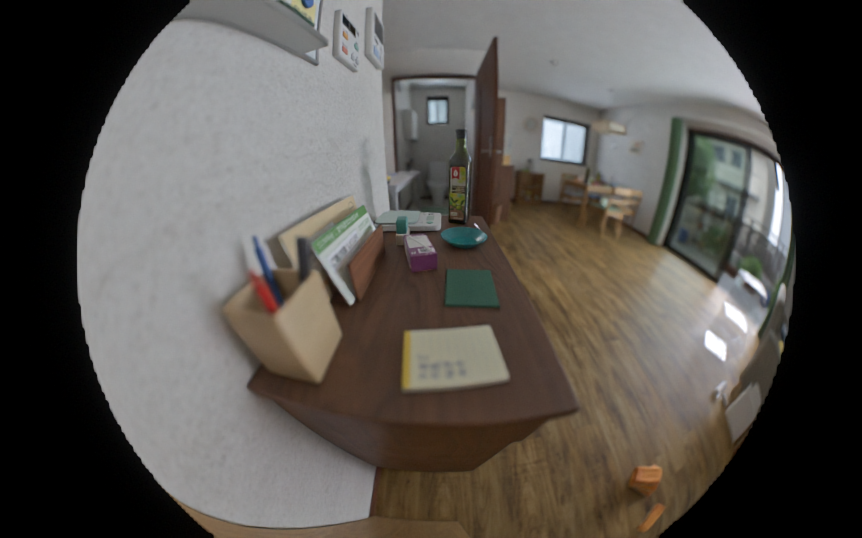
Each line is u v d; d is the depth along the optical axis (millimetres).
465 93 3318
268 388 158
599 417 614
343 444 282
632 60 1025
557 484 415
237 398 137
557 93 2880
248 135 158
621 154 2896
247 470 102
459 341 224
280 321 132
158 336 68
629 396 653
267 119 180
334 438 259
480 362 198
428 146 3883
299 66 202
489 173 1655
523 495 408
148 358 52
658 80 1095
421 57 1849
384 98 2119
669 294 1277
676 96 1157
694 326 881
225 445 94
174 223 91
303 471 192
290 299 148
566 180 3036
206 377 107
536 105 3332
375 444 247
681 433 344
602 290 1440
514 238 2415
